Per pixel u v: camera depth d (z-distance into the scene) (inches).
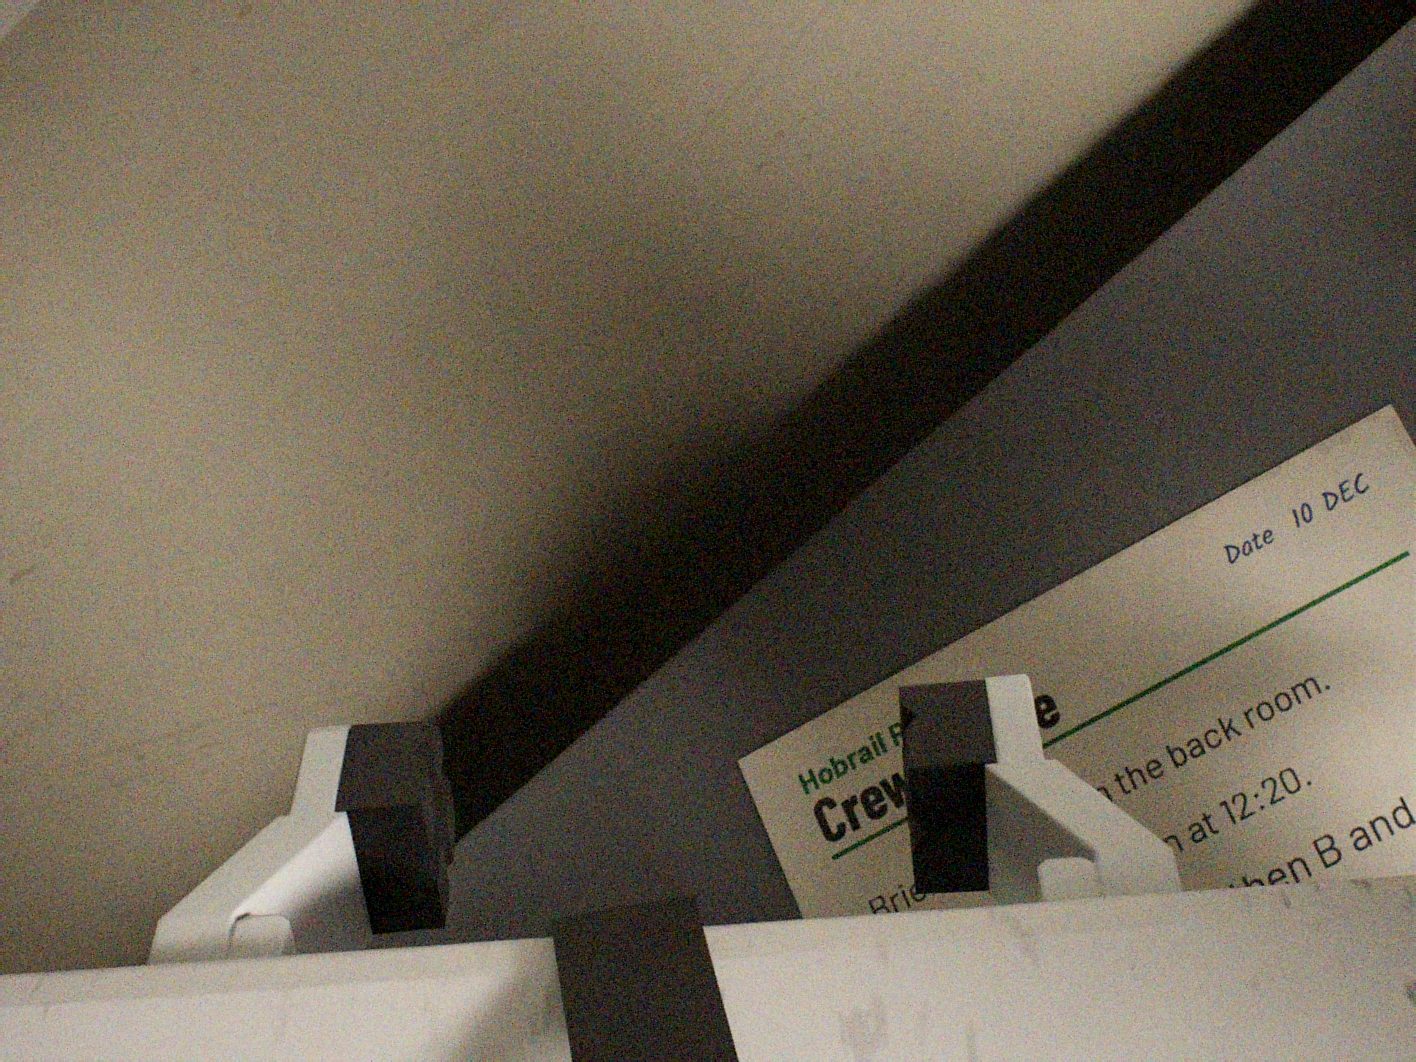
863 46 27.84
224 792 32.57
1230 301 28.68
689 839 29.72
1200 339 28.71
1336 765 26.94
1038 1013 8.77
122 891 33.05
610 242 27.95
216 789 32.39
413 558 30.77
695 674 30.19
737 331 31.06
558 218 27.02
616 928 9.29
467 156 25.28
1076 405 29.11
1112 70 31.44
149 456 26.07
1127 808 27.72
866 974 9.00
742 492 34.50
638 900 29.79
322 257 25.19
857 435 35.19
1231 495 28.09
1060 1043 8.65
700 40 26.03
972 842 10.72
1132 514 28.54
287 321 25.66
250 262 24.59
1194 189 35.35
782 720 29.62
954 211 31.88
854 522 29.85
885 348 33.67
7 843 30.41
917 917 9.27
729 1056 8.40
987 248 33.15
